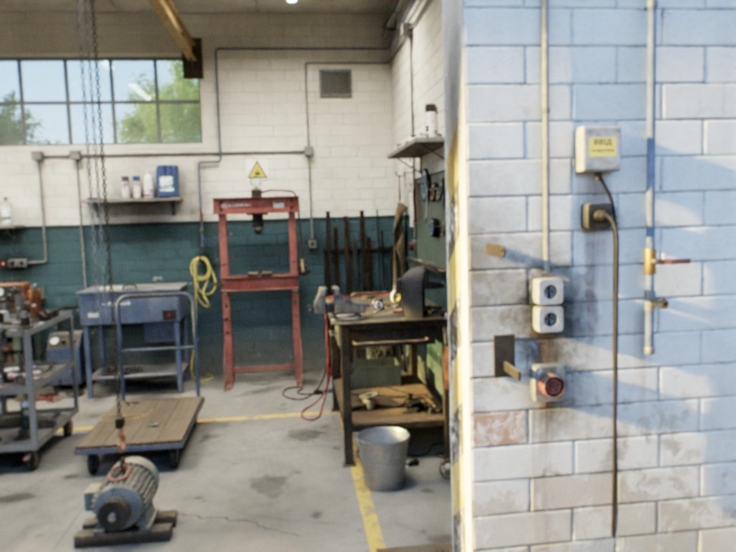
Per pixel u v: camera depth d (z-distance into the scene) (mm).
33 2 5586
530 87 1812
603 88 1838
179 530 3171
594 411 1916
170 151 6076
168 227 6131
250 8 5917
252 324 6302
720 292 1933
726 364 1956
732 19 1866
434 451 4118
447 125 1996
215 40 6040
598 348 1901
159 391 5756
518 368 1876
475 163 1811
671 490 1968
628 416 1931
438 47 4279
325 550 2941
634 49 1839
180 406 4559
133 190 5942
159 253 6140
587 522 1943
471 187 1815
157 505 3456
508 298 1856
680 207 1895
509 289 1854
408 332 3976
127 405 4623
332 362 4990
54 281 6048
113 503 2901
